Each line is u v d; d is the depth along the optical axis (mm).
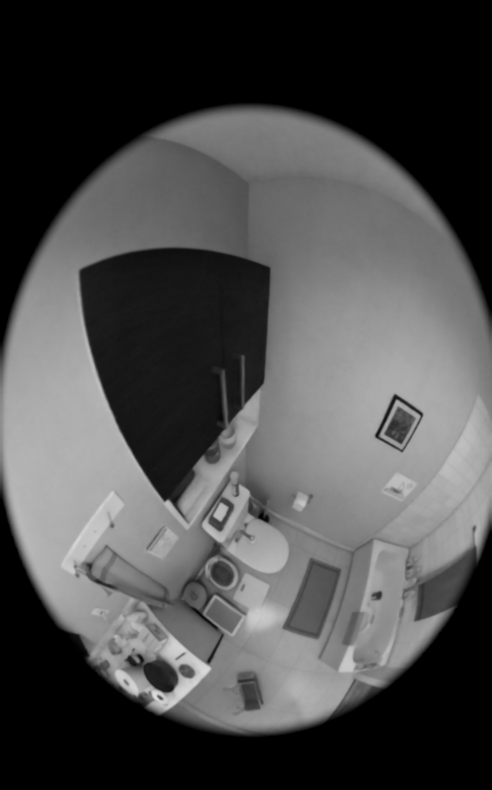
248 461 1442
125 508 391
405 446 543
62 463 161
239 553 1069
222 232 401
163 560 641
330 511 1165
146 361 206
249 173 243
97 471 279
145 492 479
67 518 156
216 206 306
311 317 607
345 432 778
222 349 381
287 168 185
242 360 420
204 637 533
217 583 1071
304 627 792
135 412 212
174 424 306
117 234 125
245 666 509
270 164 176
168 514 631
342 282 448
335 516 1161
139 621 311
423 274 166
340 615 746
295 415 923
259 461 1348
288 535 1552
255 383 636
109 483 323
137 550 453
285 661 529
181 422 325
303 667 430
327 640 614
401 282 274
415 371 395
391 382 505
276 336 749
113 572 290
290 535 1550
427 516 519
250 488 1699
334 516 1169
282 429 1033
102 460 294
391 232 175
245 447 1353
